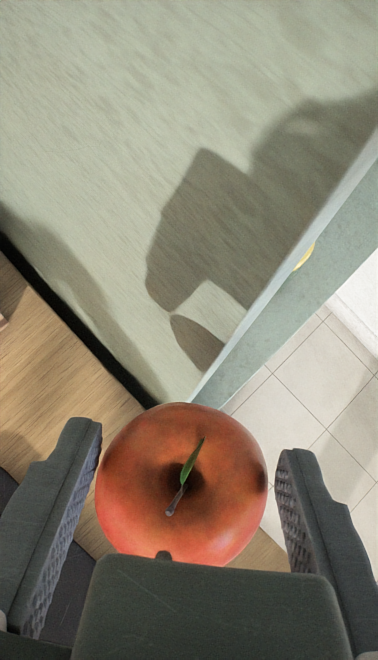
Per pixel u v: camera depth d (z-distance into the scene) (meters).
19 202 0.312
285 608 0.060
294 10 0.063
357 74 0.064
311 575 0.067
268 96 0.081
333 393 1.414
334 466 1.371
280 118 0.083
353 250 0.515
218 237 0.136
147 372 0.393
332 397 1.412
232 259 0.139
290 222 0.105
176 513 0.165
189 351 0.247
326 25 0.061
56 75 0.137
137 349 0.354
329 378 1.422
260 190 0.105
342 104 0.070
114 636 0.052
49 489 0.133
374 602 0.106
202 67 0.088
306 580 0.066
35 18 0.119
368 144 0.074
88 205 0.204
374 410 1.416
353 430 1.398
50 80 0.142
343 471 1.370
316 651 0.053
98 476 0.180
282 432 1.378
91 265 0.279
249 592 0.063
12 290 0.472
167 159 0.126
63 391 0.458
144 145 0.129
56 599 0.401
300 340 1.438
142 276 0.217
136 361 0.396
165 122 0.113
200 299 0.182
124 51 0.102
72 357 0.465
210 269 0.156
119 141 0.139
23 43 0.136
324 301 0.500
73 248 0.284
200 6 0.075
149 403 0.530
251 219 0.116
